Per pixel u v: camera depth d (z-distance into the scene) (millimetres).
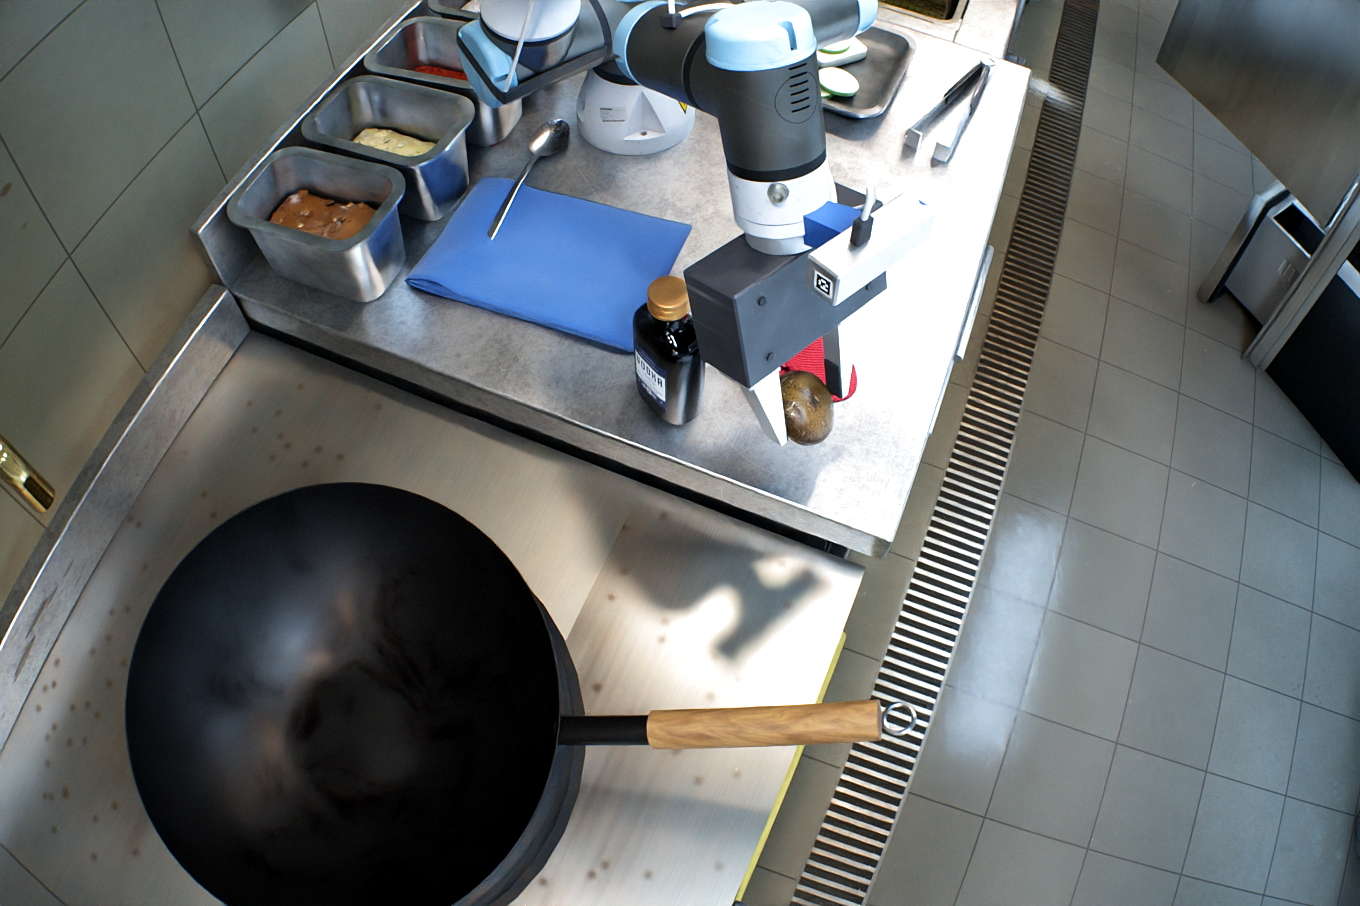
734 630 770
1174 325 1974
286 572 744
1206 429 1835
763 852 1411
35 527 753
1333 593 1644
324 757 715
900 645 1676
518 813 630
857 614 1620
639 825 687
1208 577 1663
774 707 609
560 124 980
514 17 739
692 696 741
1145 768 1475
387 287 862
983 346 1936
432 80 880
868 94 1028
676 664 754
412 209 896
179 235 843
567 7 756
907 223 547
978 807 1448
